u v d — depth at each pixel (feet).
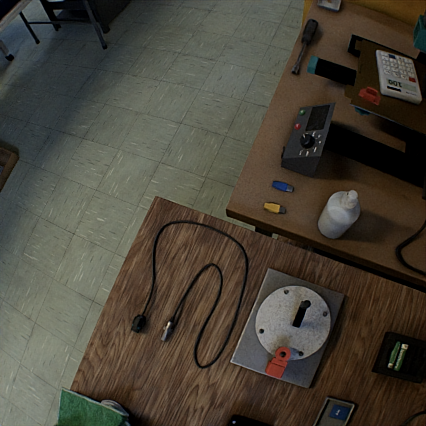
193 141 5.204
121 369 1.770
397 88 2.043
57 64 6.224
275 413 1.620
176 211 2.069
